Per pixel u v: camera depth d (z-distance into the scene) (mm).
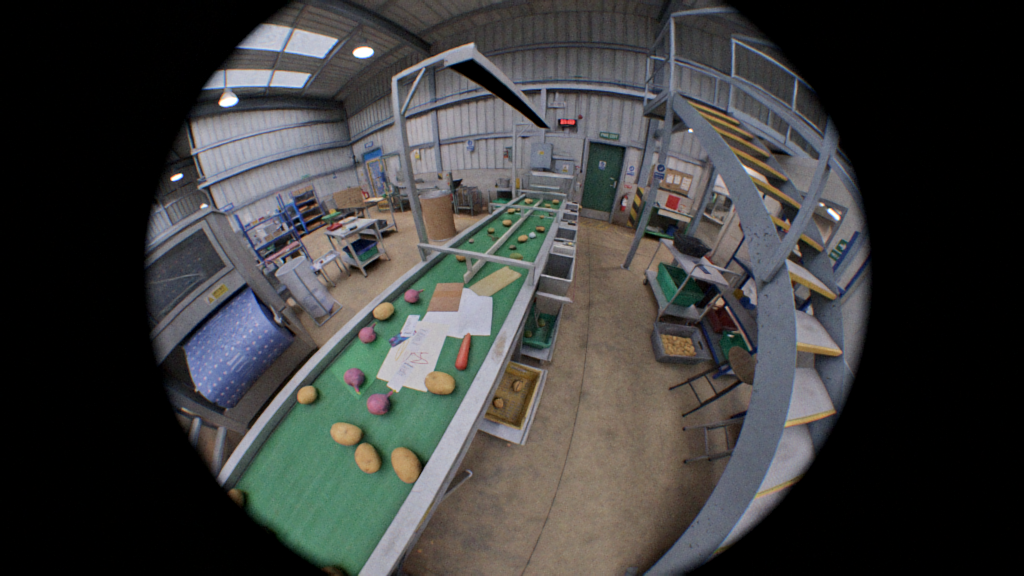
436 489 219
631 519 316
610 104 2480
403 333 656
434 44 2212
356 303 1849
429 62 375
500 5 1115
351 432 284
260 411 519
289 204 3502
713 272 1164
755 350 613
